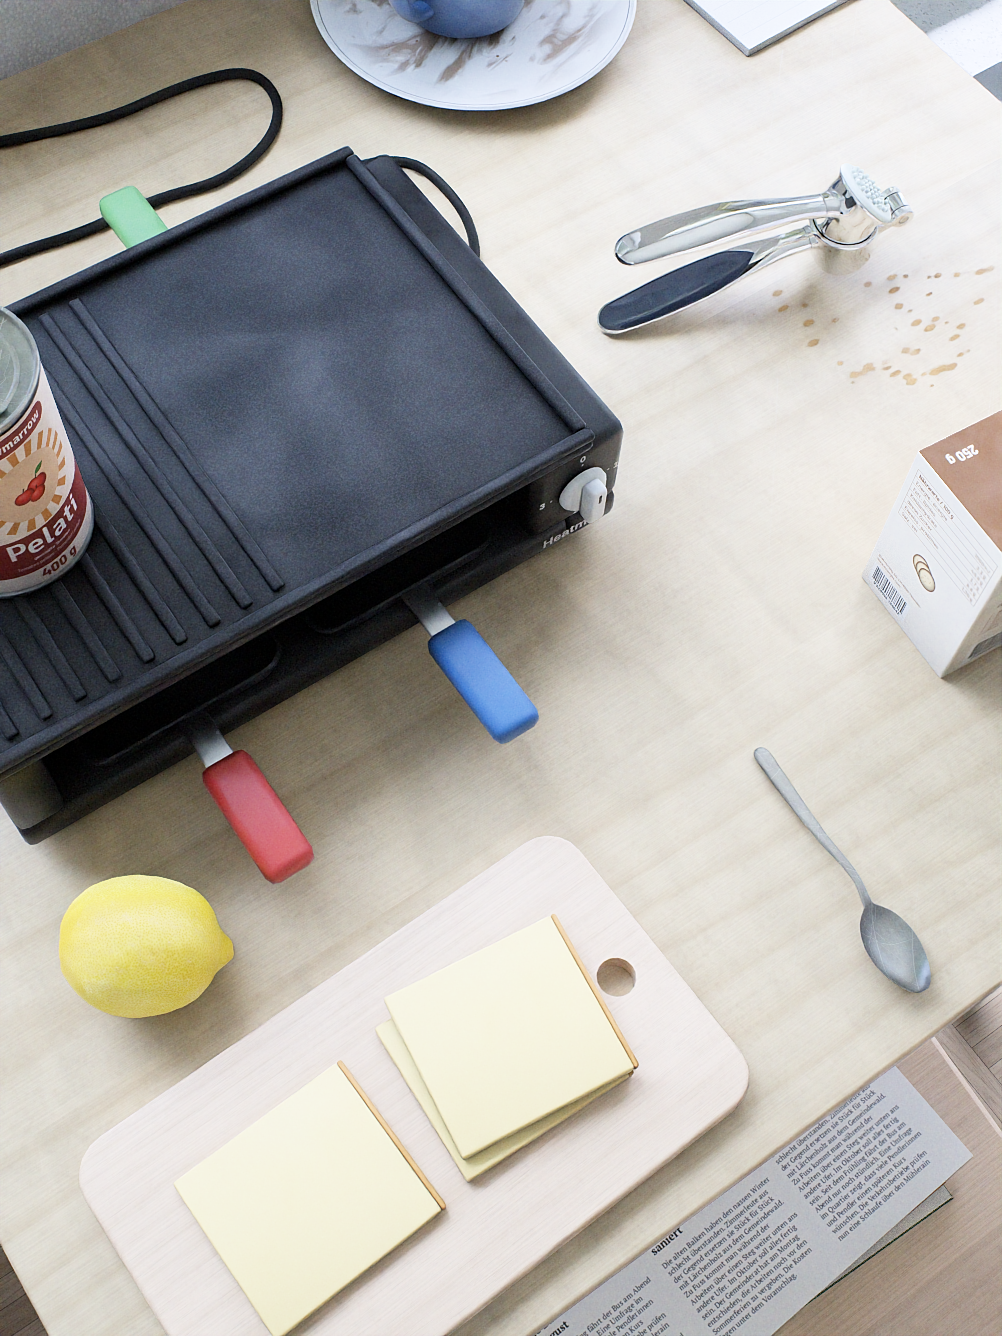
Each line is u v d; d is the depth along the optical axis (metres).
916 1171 0.972
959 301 0.911
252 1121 0.680
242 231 0.792
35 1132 0.686
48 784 0.693
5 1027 0.706
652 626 0.808
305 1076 0.689
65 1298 0.657
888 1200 0.963
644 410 0.868
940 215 0.939
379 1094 0.687
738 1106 0.702
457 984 0.697
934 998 0.727
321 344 0.762
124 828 0.750
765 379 0.881
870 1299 0.952
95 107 0.954
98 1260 0.664
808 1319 0.946
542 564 0.822
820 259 0.900
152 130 0.947
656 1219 0.679
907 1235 0.969
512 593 0.814
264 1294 0.643
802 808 0.760
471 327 0.770
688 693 0.792
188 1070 0.700
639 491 0.845
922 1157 0.975
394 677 0.790
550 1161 0.676
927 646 0.797
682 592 0.818
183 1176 0.663
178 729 0.741
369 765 0.768
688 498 0.844
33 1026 0.706
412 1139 0.679
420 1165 0.674
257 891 0.738
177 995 0.677
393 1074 0.691
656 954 0.719
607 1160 0.677
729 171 0.949
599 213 0.931
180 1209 0.662
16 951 0.721
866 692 0.796
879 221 0.868
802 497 0.847
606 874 0.748
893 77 0.989
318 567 0.707
